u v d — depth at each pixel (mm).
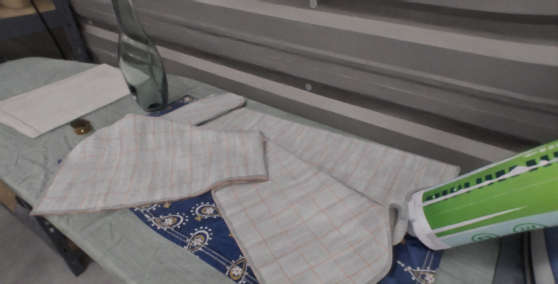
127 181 456
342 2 533
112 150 503
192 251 370
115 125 513
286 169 457
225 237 384
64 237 1302
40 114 604
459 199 310
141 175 466
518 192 272
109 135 508
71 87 686
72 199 435
